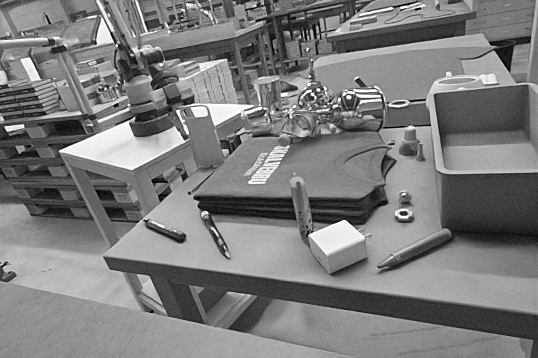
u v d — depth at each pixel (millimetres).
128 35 945
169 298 699
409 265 462
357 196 558
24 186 2647
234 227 626
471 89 702
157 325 329
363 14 2446
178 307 704
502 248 454
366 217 561
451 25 1755
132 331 329
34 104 2241
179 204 747
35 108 2257
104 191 2619
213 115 1218
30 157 2463
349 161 693
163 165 992
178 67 2822
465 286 415
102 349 318
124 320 344
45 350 331
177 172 2620
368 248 507
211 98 3057
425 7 2182
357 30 1918
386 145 721
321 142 786
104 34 7538
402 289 430
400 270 458
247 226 620
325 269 488
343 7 4728
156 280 684
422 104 951
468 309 396
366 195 565
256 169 738
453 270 440
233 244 583
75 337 338
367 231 540
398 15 2115
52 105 2279
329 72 1511
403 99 1014
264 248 556
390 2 2530
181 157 1034
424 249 471
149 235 662
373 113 777
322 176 650
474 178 449
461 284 419
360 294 446
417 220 538
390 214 565
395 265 467
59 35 8294
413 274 447
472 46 1386
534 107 632
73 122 2577
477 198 461
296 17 5911
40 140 2289
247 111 953
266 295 589
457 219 485
